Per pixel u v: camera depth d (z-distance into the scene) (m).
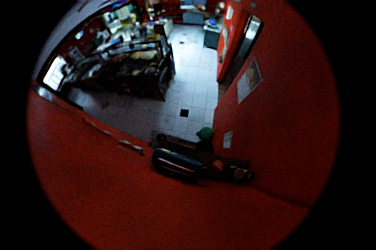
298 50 0.138
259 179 0.392
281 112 0.349
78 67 1.894
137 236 0.056
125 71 1.551
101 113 2.415
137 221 0.093
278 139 0.345
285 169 0.234
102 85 2.121
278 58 0.326
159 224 0.105
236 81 1.088
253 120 0.642
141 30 2.450
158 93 2.119
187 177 0.478
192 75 2.639
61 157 0.100
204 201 0.240
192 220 0.137
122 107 2.429
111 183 0.176
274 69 0.390
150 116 2.319
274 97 0.415
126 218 0.089
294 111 0.251
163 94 2.323
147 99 2.460
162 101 2.423
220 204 0.223
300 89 0.201
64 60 1.874
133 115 2.344
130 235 0.053
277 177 0.264
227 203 0.229
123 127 2.259
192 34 3.448
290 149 0.243
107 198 0.114
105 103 2.511
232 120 1.081
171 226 0.107
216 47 2.851
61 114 0.383
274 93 0.414
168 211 0.157
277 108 0.385
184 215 0.153
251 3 0.312
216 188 0.377
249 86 0.749
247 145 0.657
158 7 2.759
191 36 3.379
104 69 1.670
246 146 0.668
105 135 0.758
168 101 2.417
